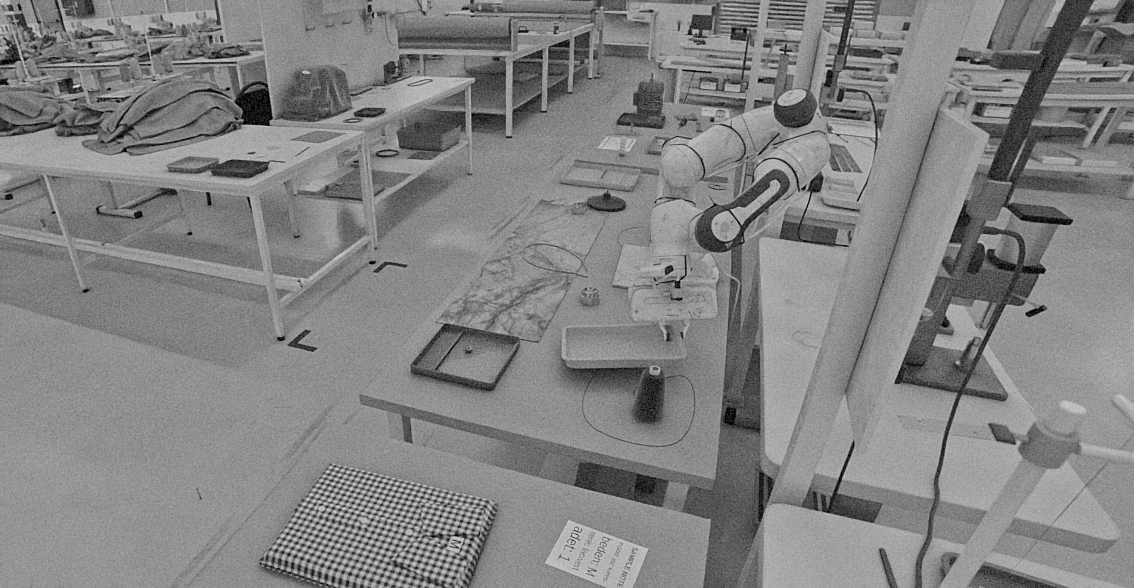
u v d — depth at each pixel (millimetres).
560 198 2380
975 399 1283
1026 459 352
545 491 1086
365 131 3530
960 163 629
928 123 725
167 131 3345
